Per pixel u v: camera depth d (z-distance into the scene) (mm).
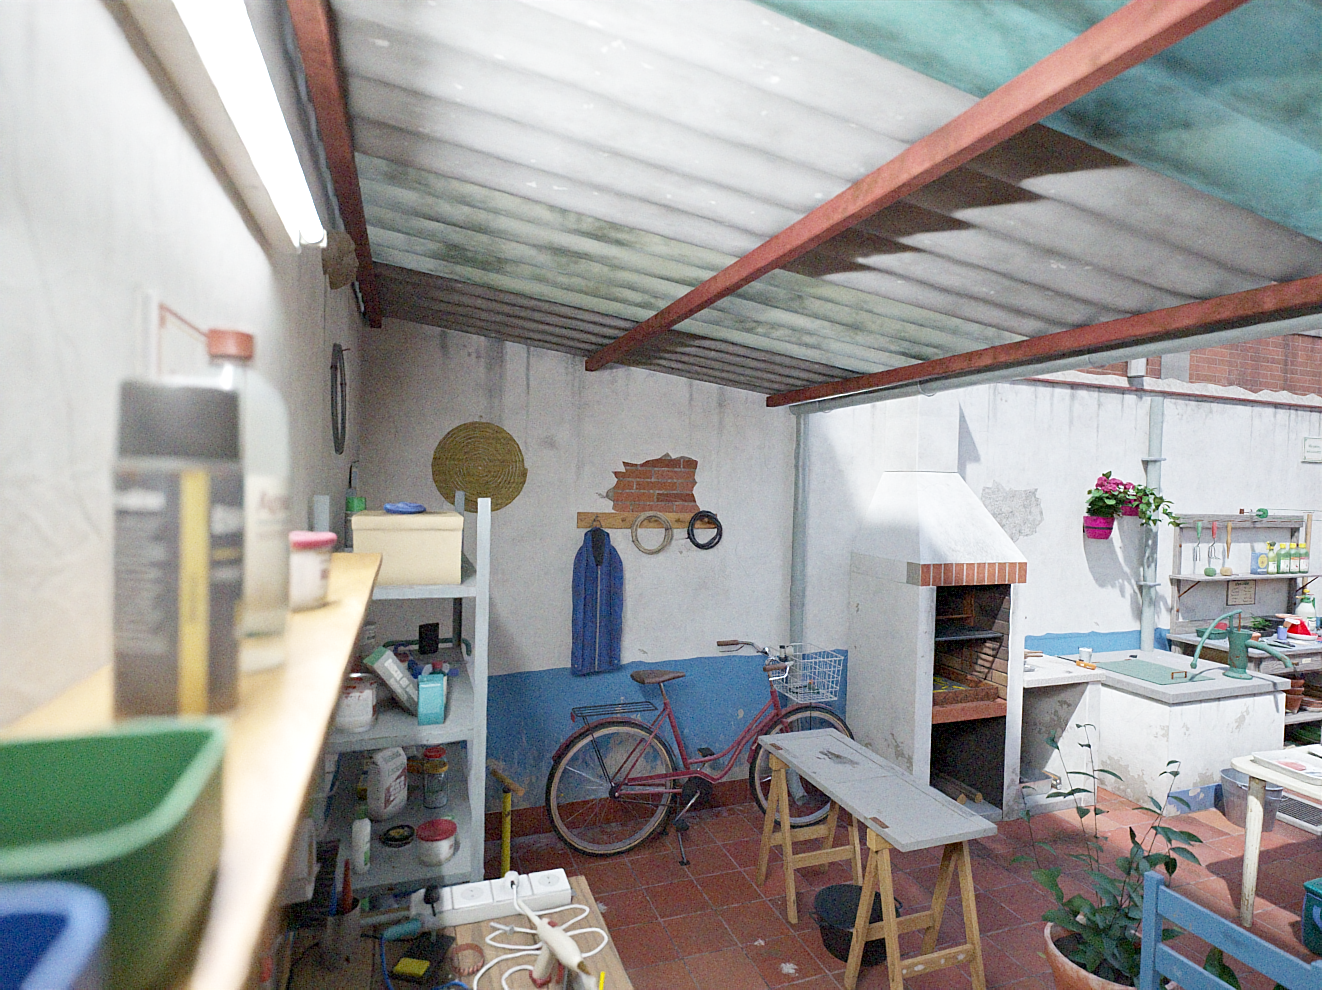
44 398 440
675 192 1658
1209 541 5345
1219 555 5389
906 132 1270
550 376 3590
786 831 3005
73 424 479
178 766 271
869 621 4056
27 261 418
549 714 3641
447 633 3454
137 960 188
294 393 1393
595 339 3241
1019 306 2062
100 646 527
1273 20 976
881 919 2891
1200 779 4114
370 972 1392
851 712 4205
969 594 4149
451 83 1319
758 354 3133
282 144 809
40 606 440
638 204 1797
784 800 3029
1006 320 2242
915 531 3806
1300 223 1395
